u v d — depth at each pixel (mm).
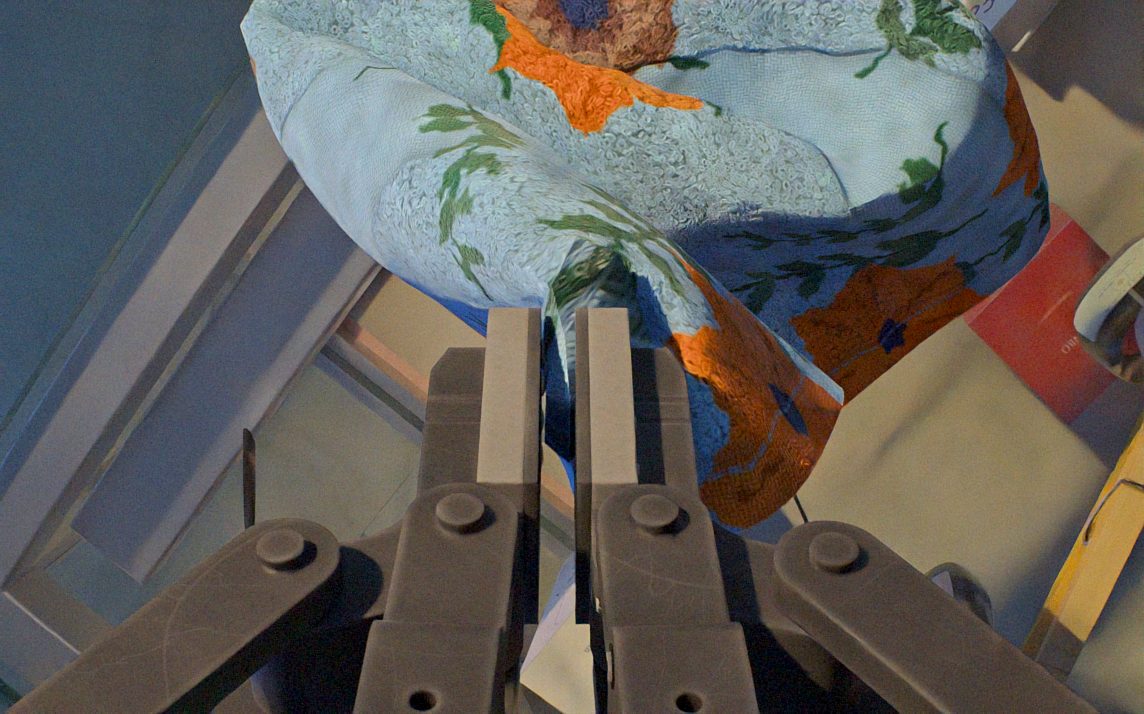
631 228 225
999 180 333
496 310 196
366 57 289
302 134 293
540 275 202
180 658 148
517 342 191
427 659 141
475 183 229
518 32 313
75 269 1413
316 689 163
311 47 297
